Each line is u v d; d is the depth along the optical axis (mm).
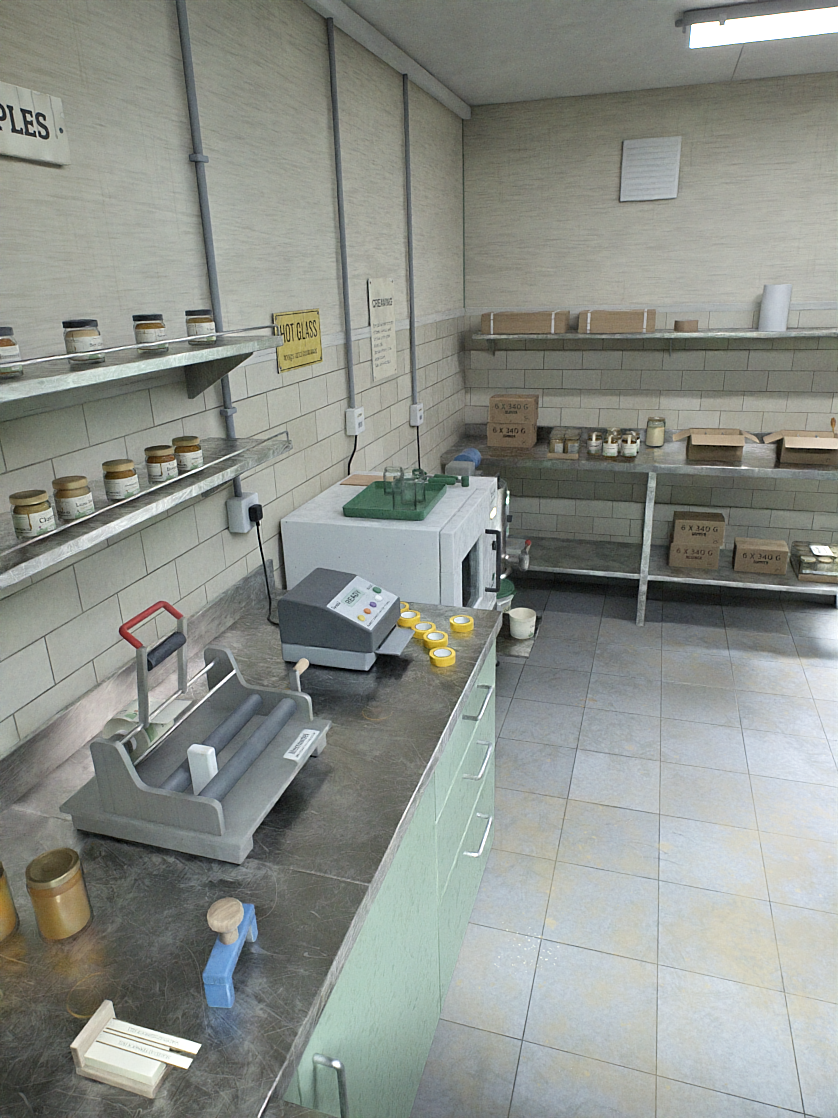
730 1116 1592
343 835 1187
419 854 1398
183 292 1664
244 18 1810
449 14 2366
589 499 4164
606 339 3852
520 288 3894
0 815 1257
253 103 1878
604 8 2356
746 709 3051
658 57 2920
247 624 1928
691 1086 1652
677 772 2683
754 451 3648
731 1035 1759
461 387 4078
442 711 1517
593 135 3561
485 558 2415
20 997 933
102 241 1414
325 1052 1006
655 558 3908
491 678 1967
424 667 1689
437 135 3338
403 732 1451
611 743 2859
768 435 3538
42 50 1248
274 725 1312
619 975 1918
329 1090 1032
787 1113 1594
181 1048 837
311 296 2270
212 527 1840
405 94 2846
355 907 1051
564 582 4353
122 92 1434
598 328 3609
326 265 2353
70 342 1148
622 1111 1607
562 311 3743
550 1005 1845
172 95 1576
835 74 3219
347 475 2637
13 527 1154
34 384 998
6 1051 867
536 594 4202
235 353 1465
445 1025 1803
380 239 2776
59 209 1309
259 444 1686
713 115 3396
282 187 2050
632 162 3523
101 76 1379
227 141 1782
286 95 2032
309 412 2307
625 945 2002
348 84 2404
